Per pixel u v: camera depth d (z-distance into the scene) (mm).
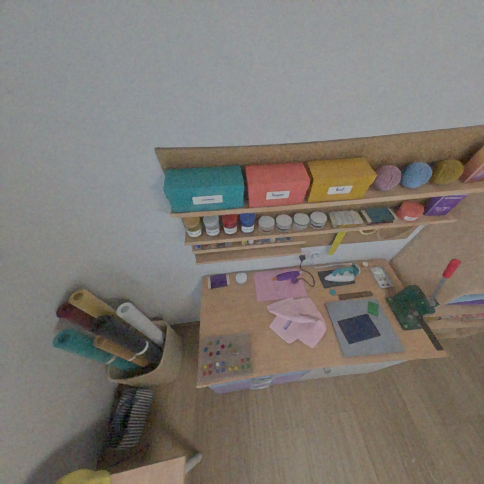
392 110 713
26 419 1042
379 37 574
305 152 759
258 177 715
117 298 1435
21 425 1022
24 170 722
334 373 1594
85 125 638
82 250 1036
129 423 1424
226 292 1288
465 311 1385
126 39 519
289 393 1737
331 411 1687
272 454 1550
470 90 708
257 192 718
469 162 839
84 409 1374
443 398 1773
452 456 1593
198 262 1114
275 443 1579
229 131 686
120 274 1228
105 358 1258
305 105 660
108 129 650
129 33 512
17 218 859
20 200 802
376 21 551
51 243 978
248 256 1152
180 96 604
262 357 1089
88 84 571
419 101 707
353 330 1165
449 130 783
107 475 964
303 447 1574
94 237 979
